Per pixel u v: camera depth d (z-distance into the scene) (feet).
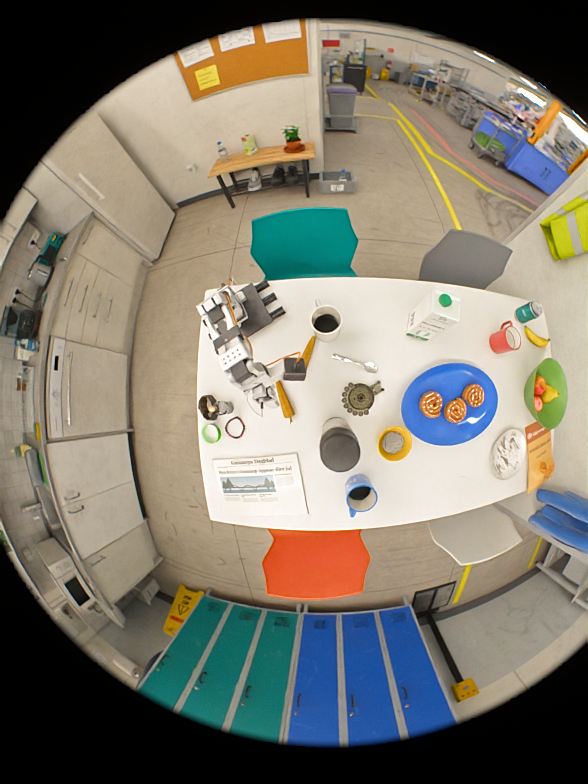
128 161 1.783
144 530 3.926
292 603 4.014
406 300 2.093
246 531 4.199
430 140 5.215
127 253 3.520
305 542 2.612
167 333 4.530
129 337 4.394
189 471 4.297
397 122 5.354
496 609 2.983
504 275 3.057
